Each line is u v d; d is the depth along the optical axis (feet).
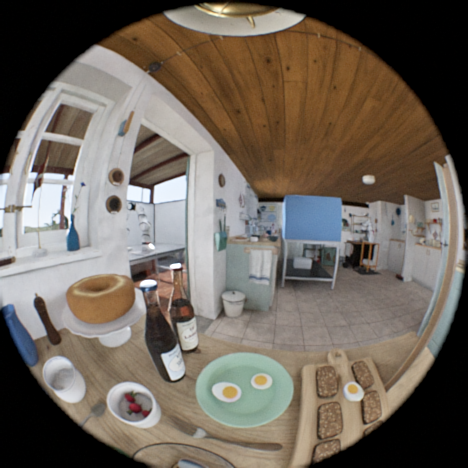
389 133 1.421
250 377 0.683
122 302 0.797
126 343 0.857
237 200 7.054
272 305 5.813
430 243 2.752
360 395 0.210
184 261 13.317
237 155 5.329
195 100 2.229
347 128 2.304
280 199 13.388
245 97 2.168
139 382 0.520
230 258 5.675
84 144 1.103
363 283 6.577
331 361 0.639
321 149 3.912
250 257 5.088
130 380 0.506
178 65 1.103
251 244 5.293
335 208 6.151
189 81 1.596
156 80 1.350
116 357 0.659
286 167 6.158
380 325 2.688
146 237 5.267
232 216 6.371
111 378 0.443
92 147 1.224
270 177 7.872
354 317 3.795
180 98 2.077
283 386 0.552
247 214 8.530
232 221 6.401
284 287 7.669
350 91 1.035
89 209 1.412
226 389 0.551
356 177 5.356
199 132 3.237
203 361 0.849
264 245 5.137
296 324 4.290
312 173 6.370
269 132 3.552
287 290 7.244
